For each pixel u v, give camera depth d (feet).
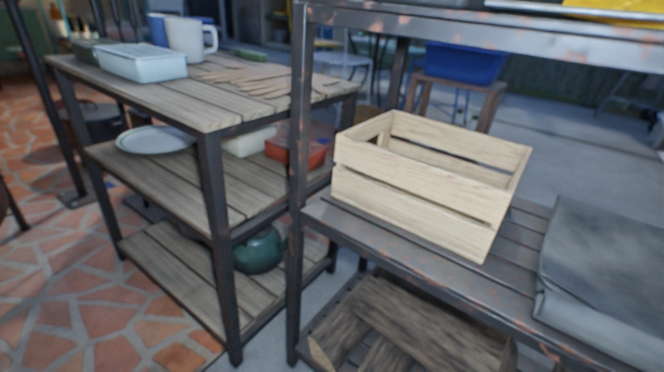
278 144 2.694
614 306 1.283
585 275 1.434
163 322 2.791
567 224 1.688
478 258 1.487
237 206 2.140
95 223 3.821
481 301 1.297
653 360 1.016
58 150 5.302
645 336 1.035
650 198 5.715
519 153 1.811
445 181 1.434
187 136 2.985
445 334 2.137
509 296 1.334
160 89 1.868
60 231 3.651
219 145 1.577
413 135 2.149
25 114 6.497
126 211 4.078
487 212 1.375
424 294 2.510
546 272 1.310
